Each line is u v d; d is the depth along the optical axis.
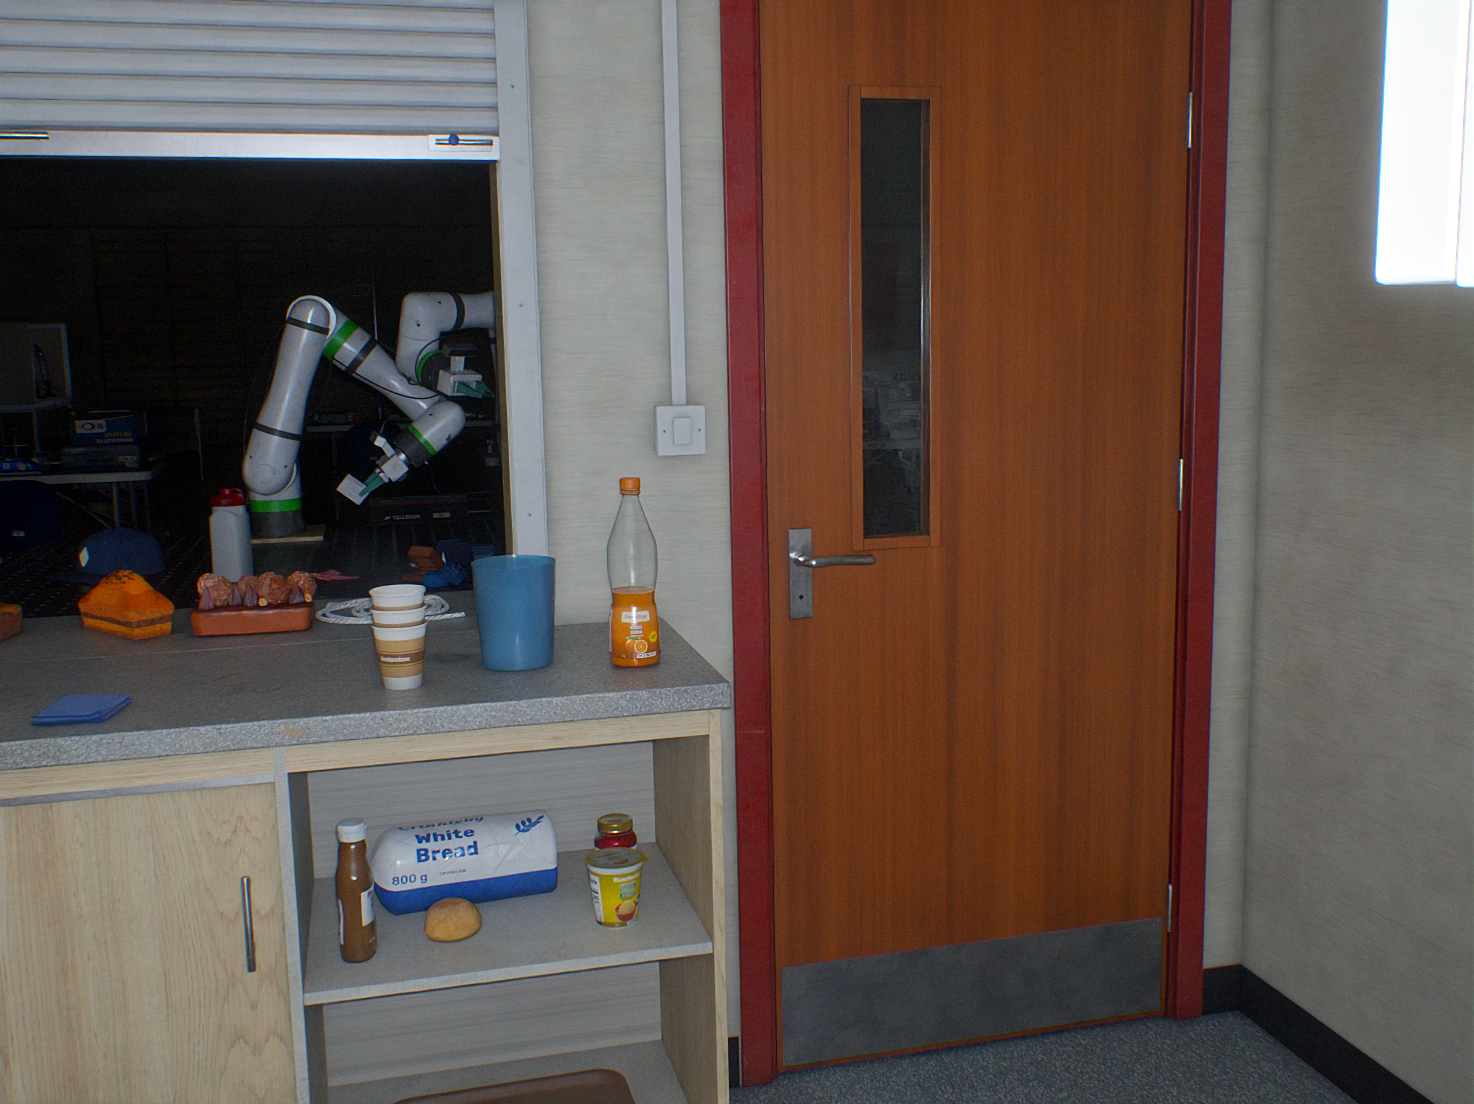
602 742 2.083
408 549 3.681
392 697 2.041
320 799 2.452
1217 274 2.730
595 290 2.454
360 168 18.960
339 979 2.080
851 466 2.620
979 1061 2.800
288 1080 2.067
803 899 2.718
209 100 2.244
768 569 2.612
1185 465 2.785
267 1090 2.061
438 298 3.693
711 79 2.454
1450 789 2.359
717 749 2.129
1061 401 2.709
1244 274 2.760
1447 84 0.210
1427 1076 2.451
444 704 1.998
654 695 2.062
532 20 2.367
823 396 2.590
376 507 7.817
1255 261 2.762
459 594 2.828
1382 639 2.499
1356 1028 2.627
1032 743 2.795
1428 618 2.387
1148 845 2.893
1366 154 2.470
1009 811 2.803
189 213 18.515
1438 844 2.393
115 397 18.597
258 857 2.012
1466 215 0.206
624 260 2.459
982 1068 2.773
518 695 2.039
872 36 2.521
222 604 2.479
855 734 2.698
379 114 2.306
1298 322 2.676
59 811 1.937
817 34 2.497
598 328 2.464
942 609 2.707
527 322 2.400
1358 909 2.602
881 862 2.749
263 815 2.006
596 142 2.420
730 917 2.677
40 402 12.440
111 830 1.958
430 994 2.548
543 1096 2.472
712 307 2.509
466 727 2.000
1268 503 2.797
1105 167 2.666
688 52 2.438
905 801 2.743
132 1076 2.011
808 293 2.557
